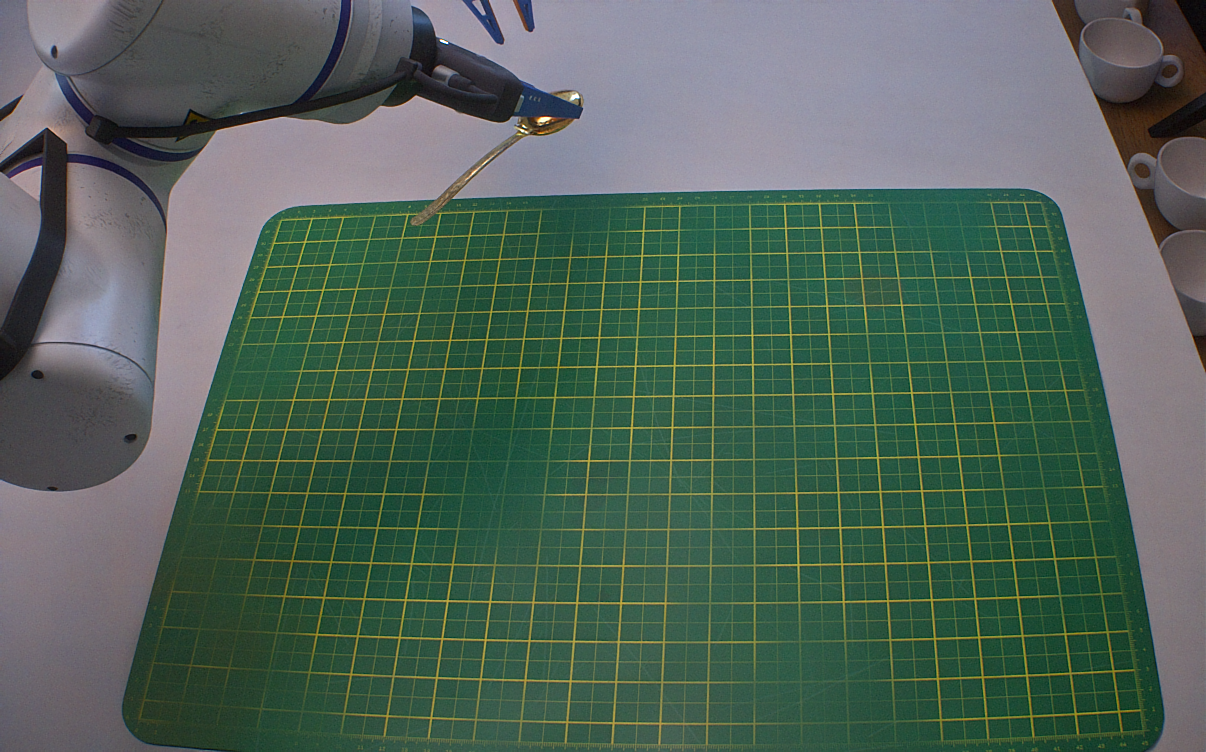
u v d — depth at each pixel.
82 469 0.575
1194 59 1.482
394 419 0.855
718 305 0.893
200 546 0.802
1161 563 0.732
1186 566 0.729
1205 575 0.723
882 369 0.844
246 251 0.978
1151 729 0.663
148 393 0.571
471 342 0.892
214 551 0.798
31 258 0.530
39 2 0.578
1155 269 0.883
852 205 0.945
